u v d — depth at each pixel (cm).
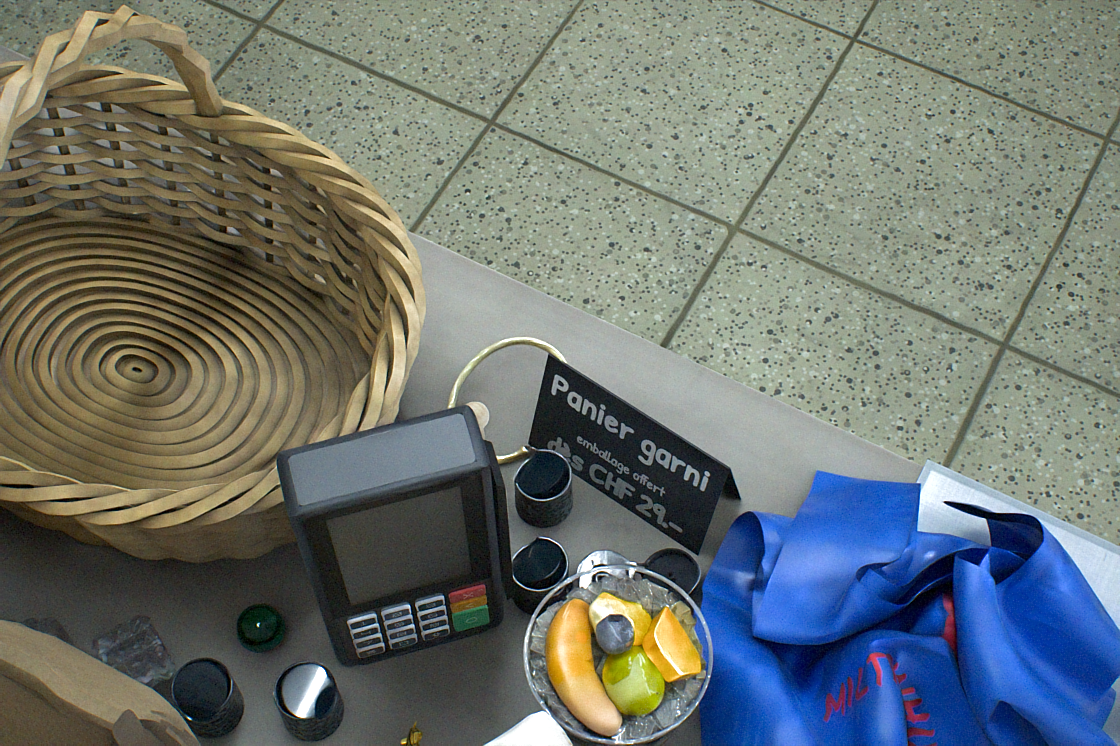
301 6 198.3
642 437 78.8
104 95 83.6
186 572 80.7
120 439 83.6
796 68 193.4
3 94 66.3
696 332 175.9
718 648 74.7
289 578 80.6
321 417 84.6
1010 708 71.3
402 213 183.5
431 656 78.6
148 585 80.4
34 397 85.1
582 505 82.5
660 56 194.4
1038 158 187.0
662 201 184.2
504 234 182.1
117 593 80.2
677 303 177.7
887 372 173.5
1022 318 176.7
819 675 76.0
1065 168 186.3
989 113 190.1
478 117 190.0
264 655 78.7
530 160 187.0
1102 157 187.0
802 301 177.8
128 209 89.6
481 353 85.0
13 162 87.6
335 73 193.3
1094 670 72.7
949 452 168.9
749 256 180.6
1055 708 69.0
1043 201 184.1
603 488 82.5
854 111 190.3
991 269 179.7
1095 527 164.8
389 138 188.6
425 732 76.8
